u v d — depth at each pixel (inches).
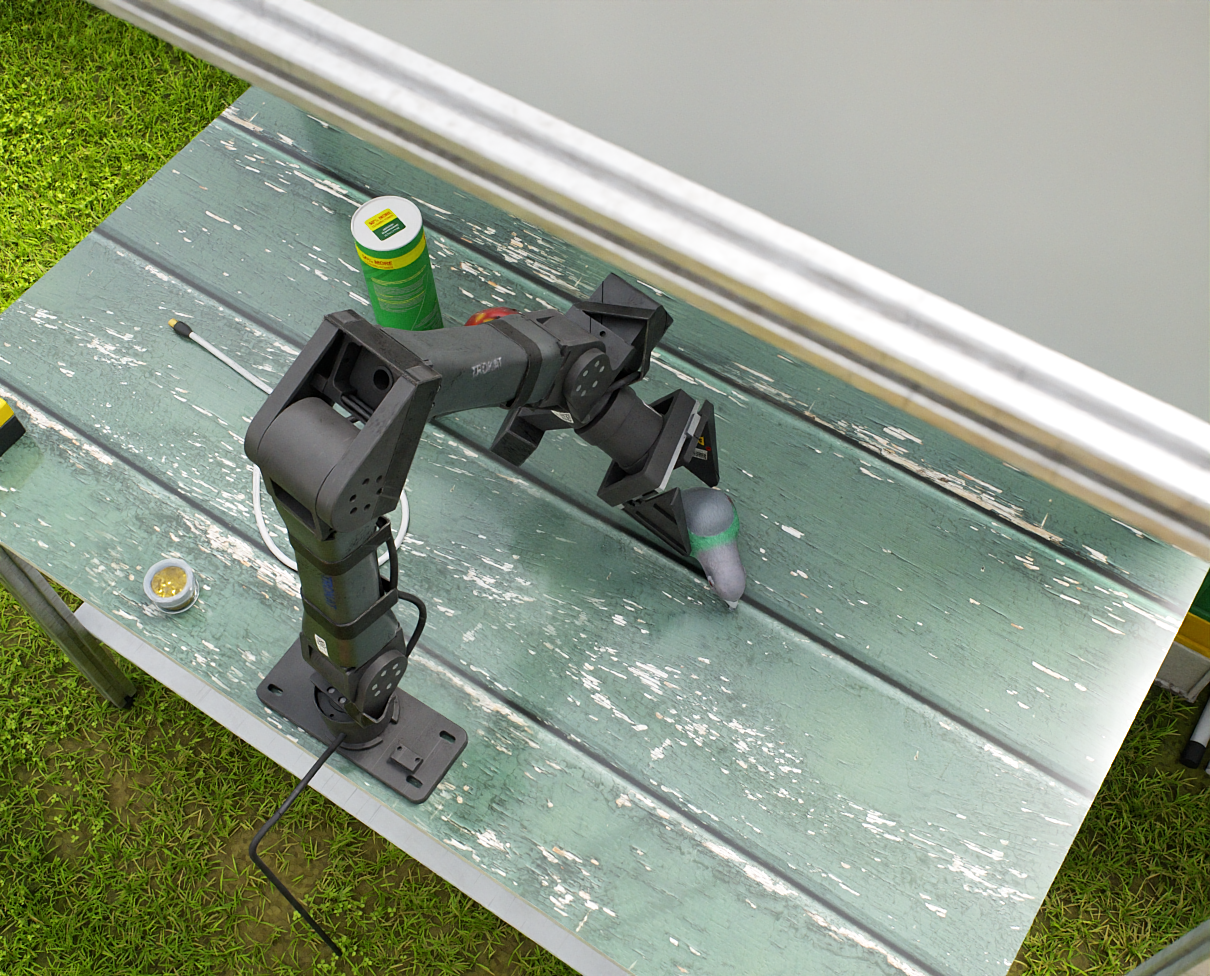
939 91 45.12
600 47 53.13
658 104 53.68
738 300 13.07
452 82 13.98
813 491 52.51
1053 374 11.96
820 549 51.23
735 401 54.72
